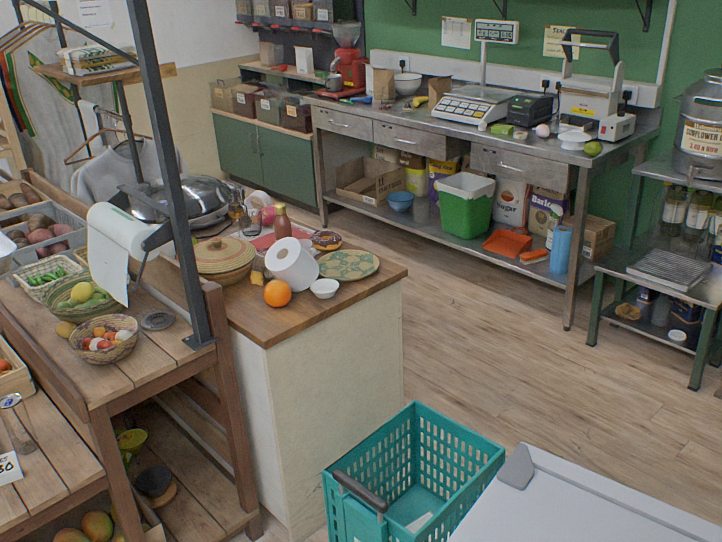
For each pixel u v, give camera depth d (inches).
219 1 186.70
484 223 138.33
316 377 74.03
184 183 92.29
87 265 79.25
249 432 78.47
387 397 85.09
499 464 72.71
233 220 94.31
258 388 71.81
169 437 93.04
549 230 128.67
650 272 104.55
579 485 45.65
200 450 97.82
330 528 74.68
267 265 72.33
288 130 168.24
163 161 57.86
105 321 68.76
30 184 101.01
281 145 173.75
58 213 94.04
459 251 153.25
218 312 66.95
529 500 44.40
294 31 176.17
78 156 118.69
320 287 74.60
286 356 69.57
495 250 131.69
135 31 52.96
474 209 133.73
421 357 116.24
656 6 111.10
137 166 102.29
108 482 64.62
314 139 157.99
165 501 80.88
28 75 108.27
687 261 107.25
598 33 109.44
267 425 73.60
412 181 159.63
